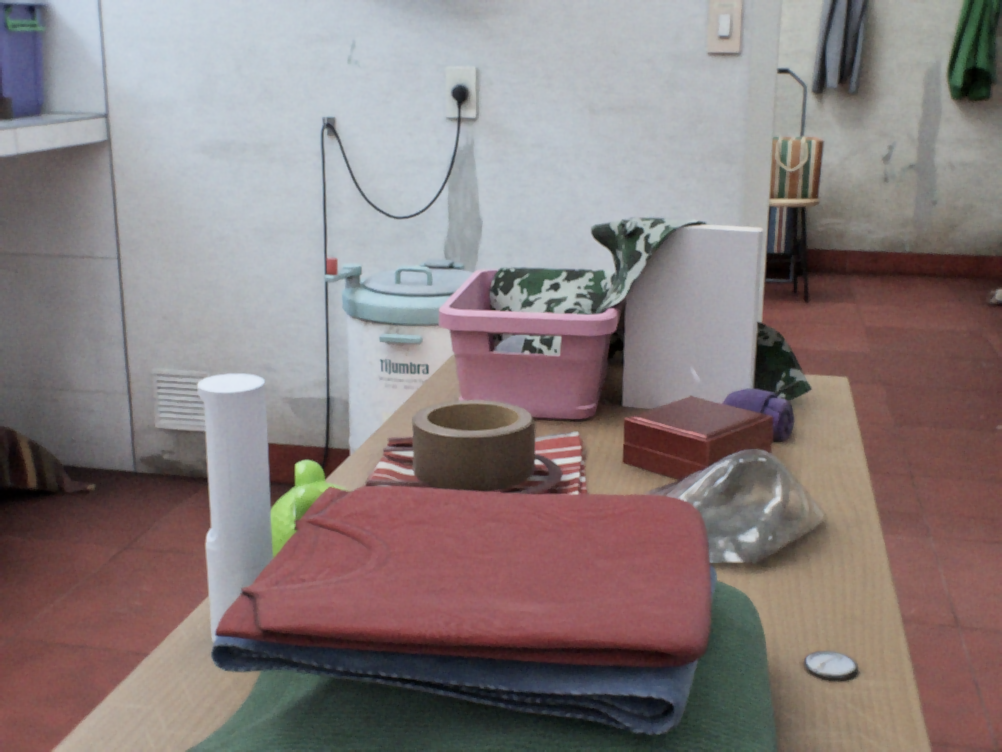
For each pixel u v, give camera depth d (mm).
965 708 2152
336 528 702
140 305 3166
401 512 718
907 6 5777
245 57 2940
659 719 556
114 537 2867
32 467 3084
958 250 6008
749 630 695
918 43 5808
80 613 2490
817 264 6166
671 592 607
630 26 2736
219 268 3094
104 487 3183
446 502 728
